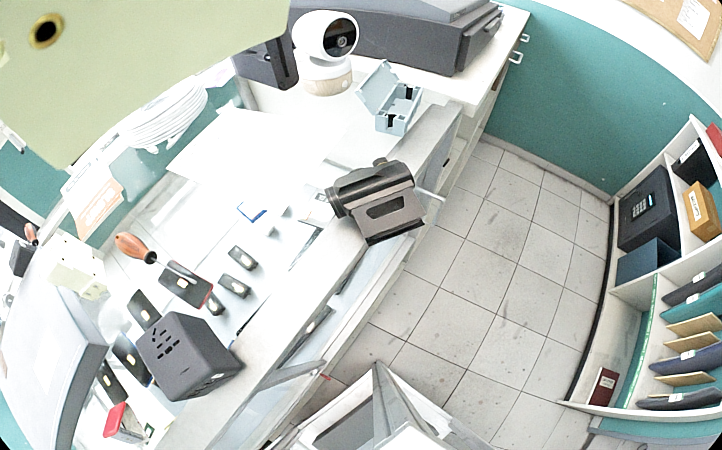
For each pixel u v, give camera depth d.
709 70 0.318
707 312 0.368
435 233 1.291
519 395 0.863
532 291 1.108
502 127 1.449
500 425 0.800
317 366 0.523
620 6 0.474
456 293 1.134
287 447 0.576
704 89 0.411
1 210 0.541
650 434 0.328
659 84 0.612
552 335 0.986
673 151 0.763
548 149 1.367
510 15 0.696
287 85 0.387
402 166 0.236
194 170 0.312
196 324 0.192
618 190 1.221
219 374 0.163
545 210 1.331
